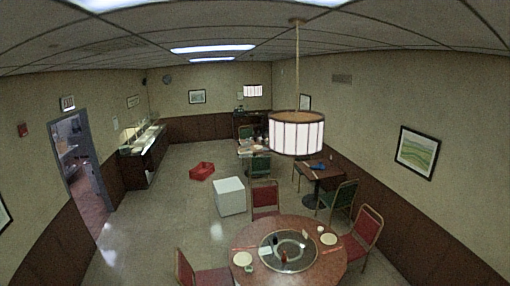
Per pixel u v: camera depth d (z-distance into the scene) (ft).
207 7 2.951
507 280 2.152
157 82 20.421
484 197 3.608
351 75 9.742
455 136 4.687
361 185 9.791
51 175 5.572
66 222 5.961
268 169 13.155
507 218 2.737
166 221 10.650
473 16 1.629
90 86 9.094
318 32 5.303
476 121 3.894
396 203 7.393
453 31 2.607
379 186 8.463
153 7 2.504
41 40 2.087
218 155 19.914
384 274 6.887
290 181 15.142
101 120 10.496
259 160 12.720
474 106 3.904
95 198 11.904
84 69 8.295
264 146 15.291
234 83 22.680
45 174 5.197
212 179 15.488
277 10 3.332
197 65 21.003
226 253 8.761
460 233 4.294
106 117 11.183
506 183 2.919
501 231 2.849
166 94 21.115
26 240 3.386
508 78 2.660
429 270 5.253
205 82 21.834
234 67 22.091
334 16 3.483
